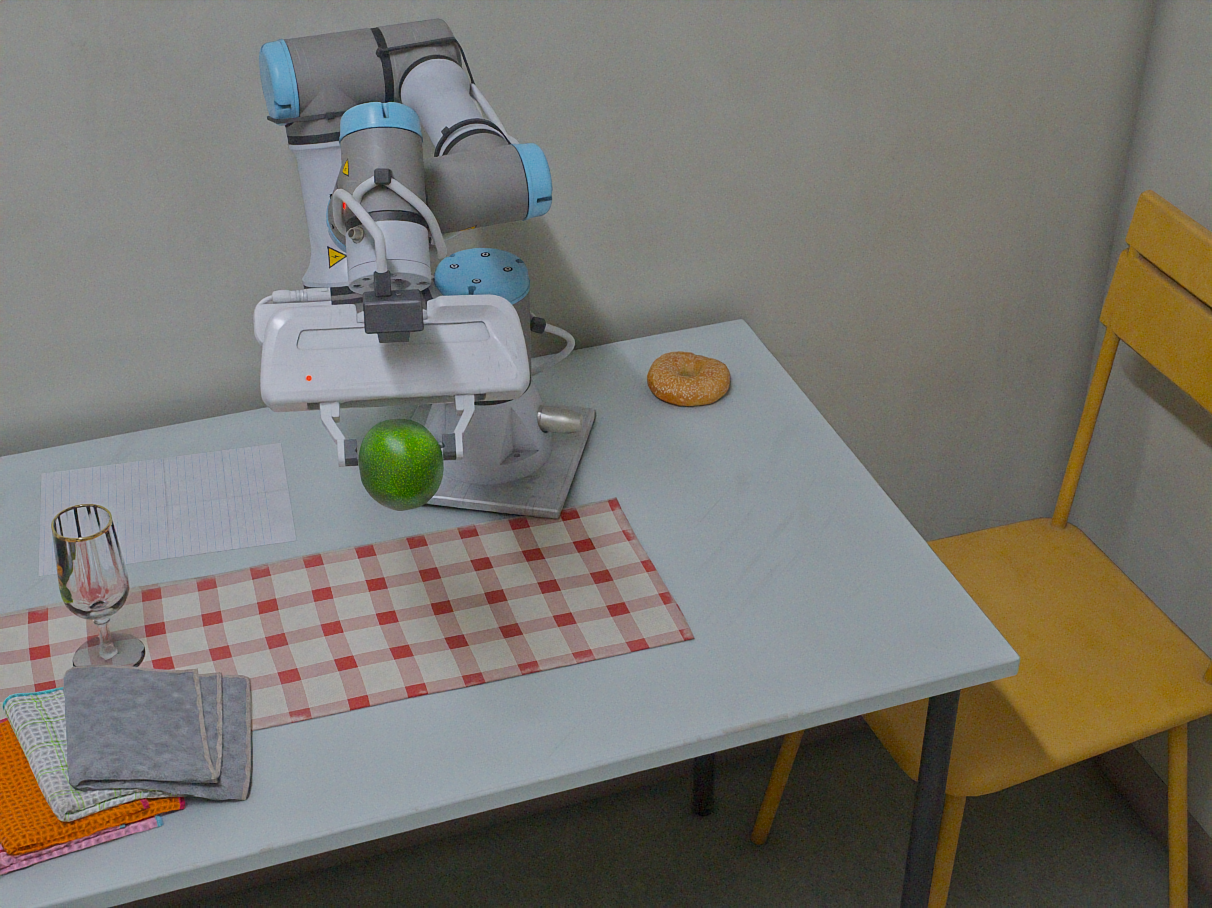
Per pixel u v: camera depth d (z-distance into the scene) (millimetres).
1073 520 2454
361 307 1662
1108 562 2161
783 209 2040
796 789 2479
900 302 2172
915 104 2023
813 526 1755
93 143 1728
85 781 1414
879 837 2407
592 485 1810
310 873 2355
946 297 2192
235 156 1783
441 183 1480
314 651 1601
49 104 1693
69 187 1743
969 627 1633
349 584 1678
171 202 1787
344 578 1684
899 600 1664
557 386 1958
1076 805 2455
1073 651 2030
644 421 1903
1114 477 2336
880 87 1995
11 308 1791
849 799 2464
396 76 1629
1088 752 1914
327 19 1739
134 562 1708
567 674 1581
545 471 1803
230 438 1876
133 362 1869
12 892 1379
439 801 1458
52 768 1433
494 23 1800
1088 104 2105
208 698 1534
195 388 1910
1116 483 2334
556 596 1664
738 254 2053
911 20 1962
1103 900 2320
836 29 1936
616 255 1998
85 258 1788
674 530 1750
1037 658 2021
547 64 1844
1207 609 2197
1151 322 2030
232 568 1701
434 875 2352
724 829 2419
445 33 1644
